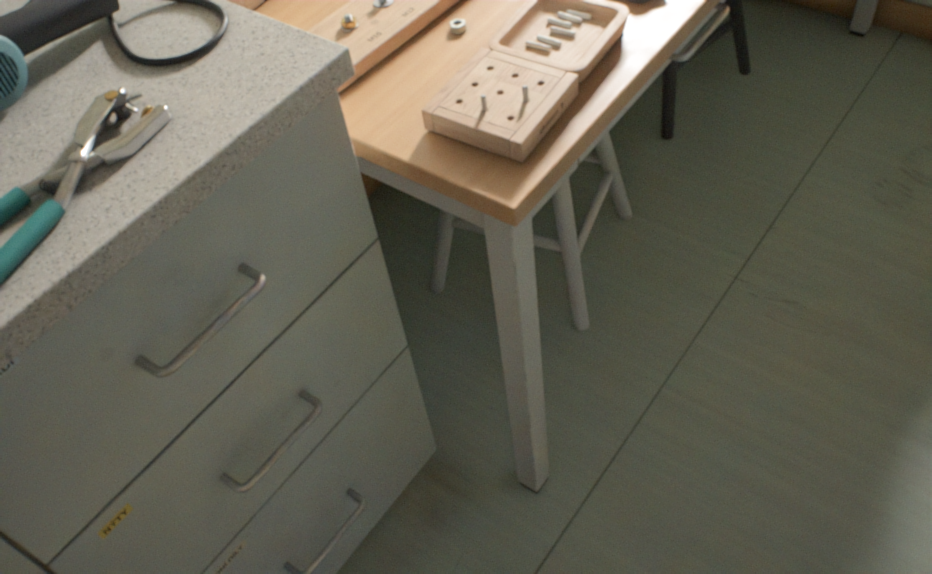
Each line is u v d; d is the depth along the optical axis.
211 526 0.969
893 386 1.509
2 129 0.752
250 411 0.939
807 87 2.040
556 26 1.015
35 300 0.619
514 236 0.947
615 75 0.969
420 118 0.955
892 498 1.381
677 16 1.029
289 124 0.758
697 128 1.986
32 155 0.724
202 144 0.711
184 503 0.911
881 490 1.391
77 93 0.775
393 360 1.163
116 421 0.778
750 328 1.617
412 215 1.897
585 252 1.778
